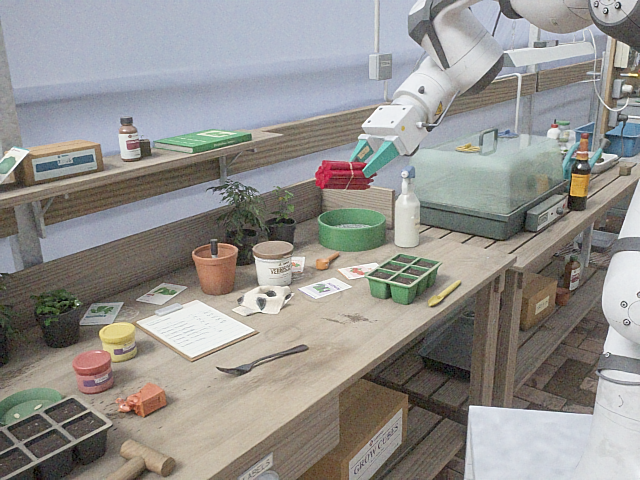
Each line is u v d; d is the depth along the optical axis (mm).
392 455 1839
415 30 1037
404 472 1788
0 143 1345
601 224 4492
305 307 1460
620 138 3059
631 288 679
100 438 960
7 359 1248
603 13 682
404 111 1067
